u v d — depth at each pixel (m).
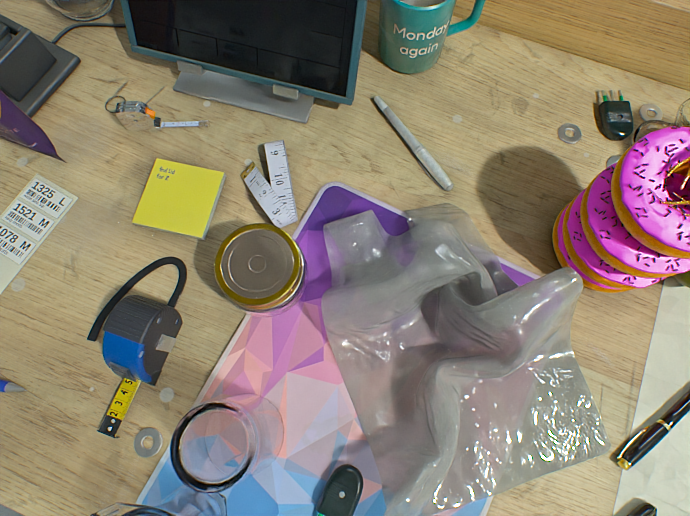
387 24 0.465
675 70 0.499
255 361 0.426
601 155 0.493
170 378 0.424
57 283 0.449
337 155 0.491
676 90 0.517
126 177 0.482
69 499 0.395
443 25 0.460
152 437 0.407
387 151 0.493
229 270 0.387
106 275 0.451
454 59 0.527
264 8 0.430
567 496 0.398
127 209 0.471
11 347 0.431
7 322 0.438
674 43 0.471
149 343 0.385
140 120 0.479
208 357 0.430
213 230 0.466
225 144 0.494
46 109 0.505
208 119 0.502
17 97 0.487
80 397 0.419
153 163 0.487
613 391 0.423
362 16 0.413
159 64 0.522
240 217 0.470
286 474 0.398
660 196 0.325
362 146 0.494
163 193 0.468
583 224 0.376
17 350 0.430
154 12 0.459
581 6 0.473
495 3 0.507
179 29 0.465
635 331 0.439
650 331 0.439
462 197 0.478
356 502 0.381
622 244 0.354
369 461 0.402
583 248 0.394
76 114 0.503
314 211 0.469
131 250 0.459
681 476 0.403
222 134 0.497
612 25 0.479
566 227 0.408
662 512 0.394
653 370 0.428
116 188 0.478
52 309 0.442
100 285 0.449
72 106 0.506
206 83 0.509
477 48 0.531
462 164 0.489
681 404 0.410
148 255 0.458
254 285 0.383
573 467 0.405
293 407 0.414
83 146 0.492
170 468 0.399
